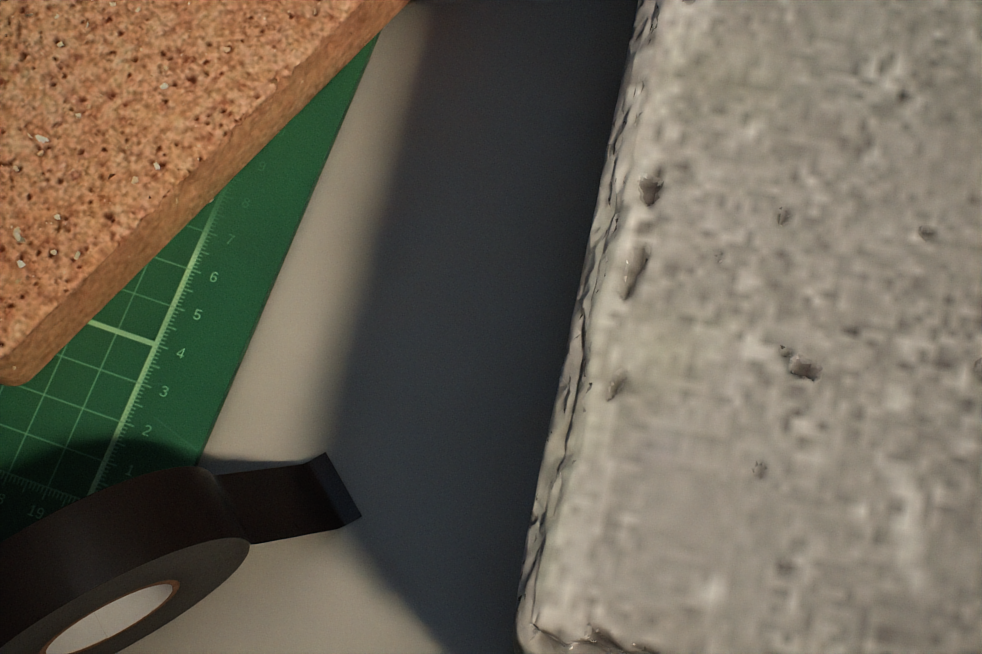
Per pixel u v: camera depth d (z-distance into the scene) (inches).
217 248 19.26
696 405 12.92
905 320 13.03
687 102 13.61
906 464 12.73
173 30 19.12
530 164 19.52
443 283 19.17
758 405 12.90
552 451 13.05
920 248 13.18
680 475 12.78
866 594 12.48
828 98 13.56
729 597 12.51
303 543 18.43
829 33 13.71
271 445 18.74
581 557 12.66
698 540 12.64
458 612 18.15
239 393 18.92
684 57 13.72
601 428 12.92
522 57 19.89
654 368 13.01
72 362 18.96
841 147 13.44
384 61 19.95
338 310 19.14
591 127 19.61
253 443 18.76
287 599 18.27
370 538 18.41
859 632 12.40
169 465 18.59
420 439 18.69
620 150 13.63
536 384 18.80
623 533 12.68
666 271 13.22
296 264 19.31
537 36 19.95
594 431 12.92
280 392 18.90
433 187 19.49
